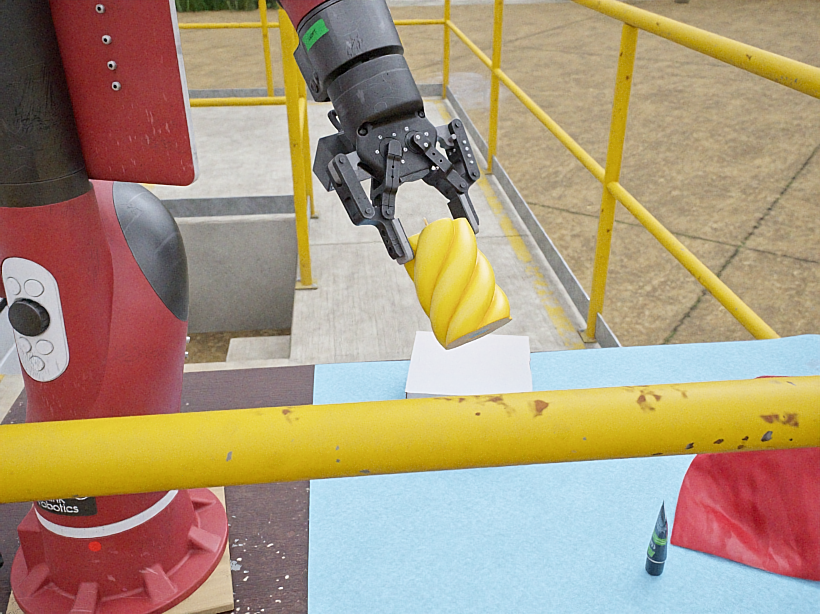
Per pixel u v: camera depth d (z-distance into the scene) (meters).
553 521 0.849
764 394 0.505
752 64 1.607
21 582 0.755
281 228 3.882
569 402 0.496
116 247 0.673
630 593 0.762
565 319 2.924
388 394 1.070
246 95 6.082
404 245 0.654
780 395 0.505
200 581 0.760
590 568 0.790
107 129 0.604
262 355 3.102
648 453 0.502
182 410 1.045
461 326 0.636
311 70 0.693
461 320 0.636
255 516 0.864
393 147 0.657
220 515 0.835
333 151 0.721
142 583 0.745
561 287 3.167
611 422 0.491
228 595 0.752
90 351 0.651
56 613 0.725
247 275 3.984
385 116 0.649
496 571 0.787
